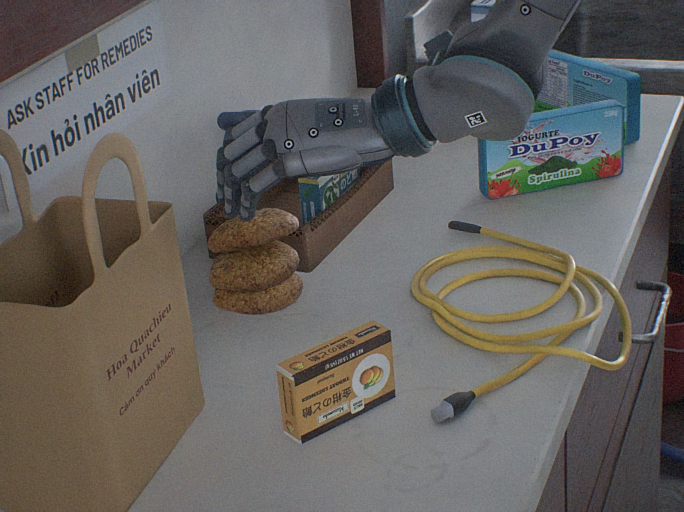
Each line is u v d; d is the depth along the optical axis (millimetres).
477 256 1123
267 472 864
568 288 1052
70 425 787
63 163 980
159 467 878
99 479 803
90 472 801
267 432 907
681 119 1440
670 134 1355
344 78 1527
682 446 1994
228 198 1004
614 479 1260
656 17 2017
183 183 1169
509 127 933
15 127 918
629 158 1299
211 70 1200
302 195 1161
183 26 1141
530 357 968
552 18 871
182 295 891
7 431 810
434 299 1039
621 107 1228
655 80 1546
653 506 1637
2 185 911
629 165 1283
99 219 898
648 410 1480
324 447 884
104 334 790
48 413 790
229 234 1057
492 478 836
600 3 2042
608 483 1240
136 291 826
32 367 776
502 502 813
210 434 911
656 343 1492
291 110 976
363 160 959
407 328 1024
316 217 1130
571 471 1029
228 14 1222
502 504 811
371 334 902
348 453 876
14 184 843
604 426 1178
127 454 831
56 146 969
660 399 1616
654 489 1628
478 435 881
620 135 1242
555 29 880
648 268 1374
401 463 860
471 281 1085
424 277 1086
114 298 799
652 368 1478
